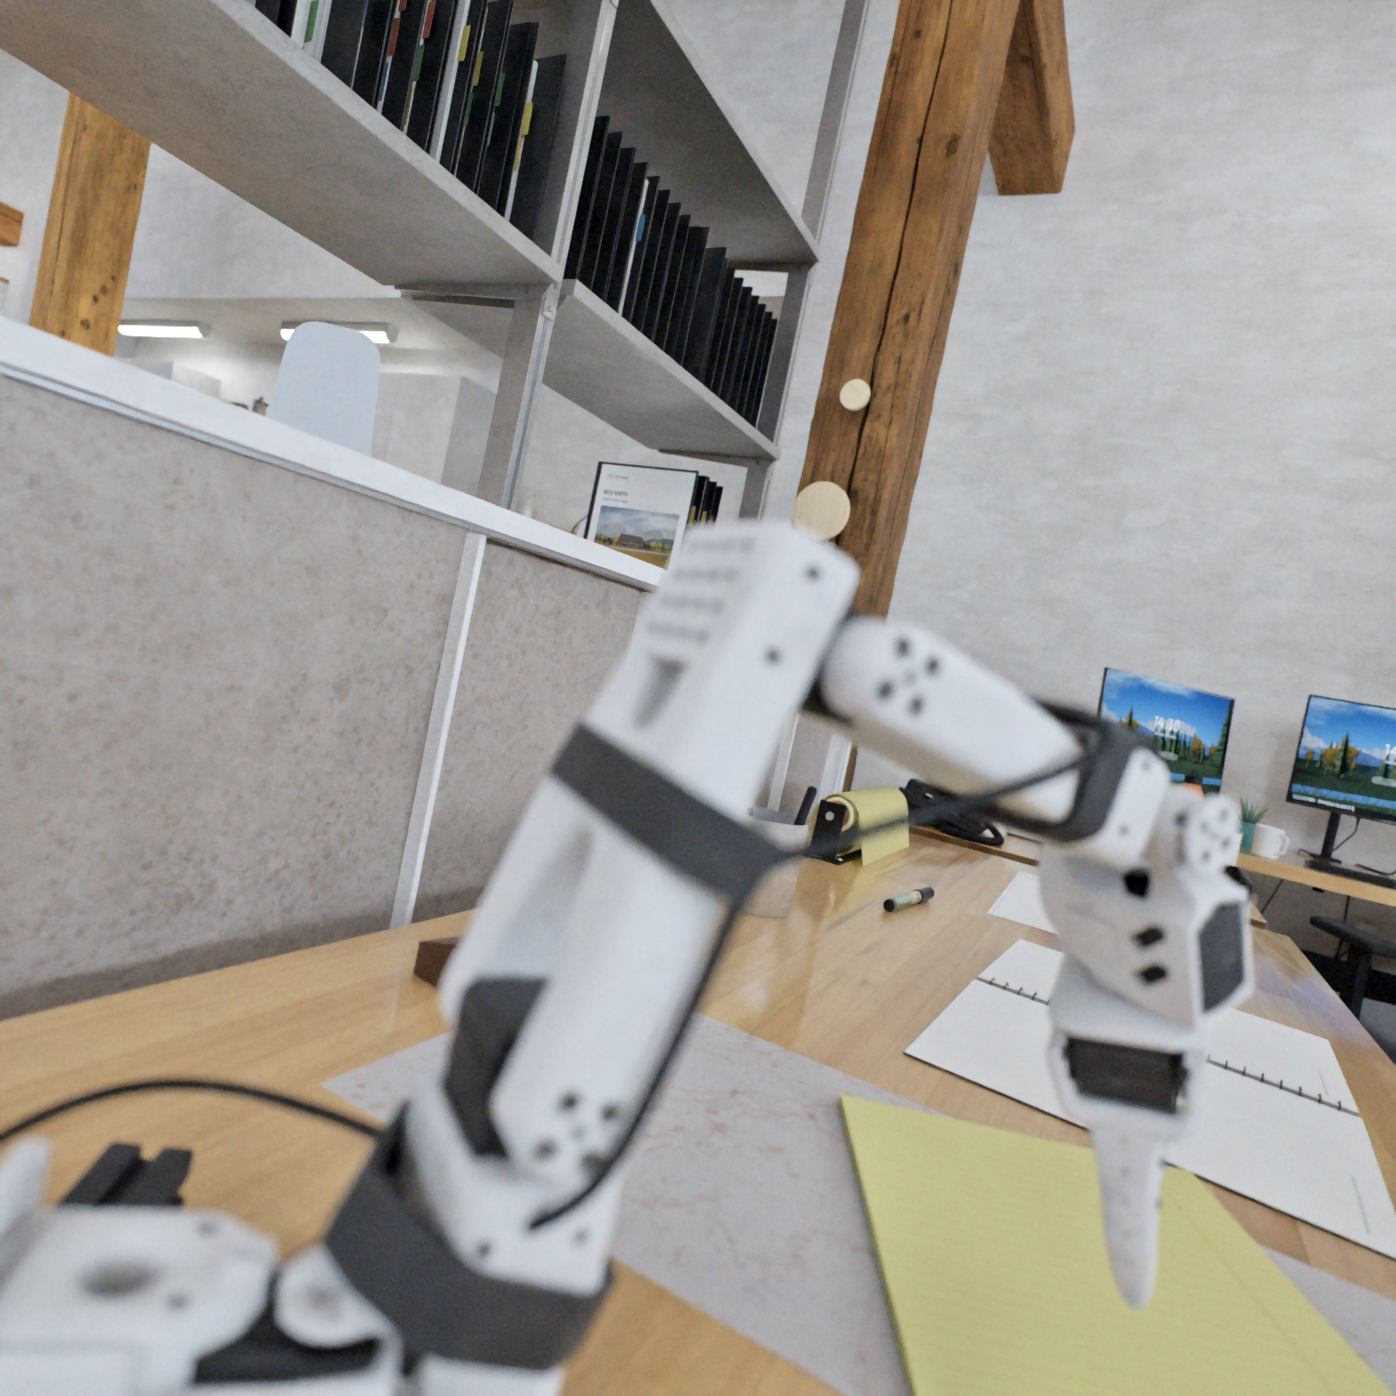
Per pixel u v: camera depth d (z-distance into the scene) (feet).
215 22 2.602
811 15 14.661
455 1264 0.564
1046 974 2.865
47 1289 0.542
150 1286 0.591
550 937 0.717
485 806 2.894
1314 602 11.036
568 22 4.462
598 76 4.098
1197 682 11.552
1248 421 11.481
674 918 0.573
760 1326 1.117
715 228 6.270
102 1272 0.587
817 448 8.555
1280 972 3.826
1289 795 10.087
